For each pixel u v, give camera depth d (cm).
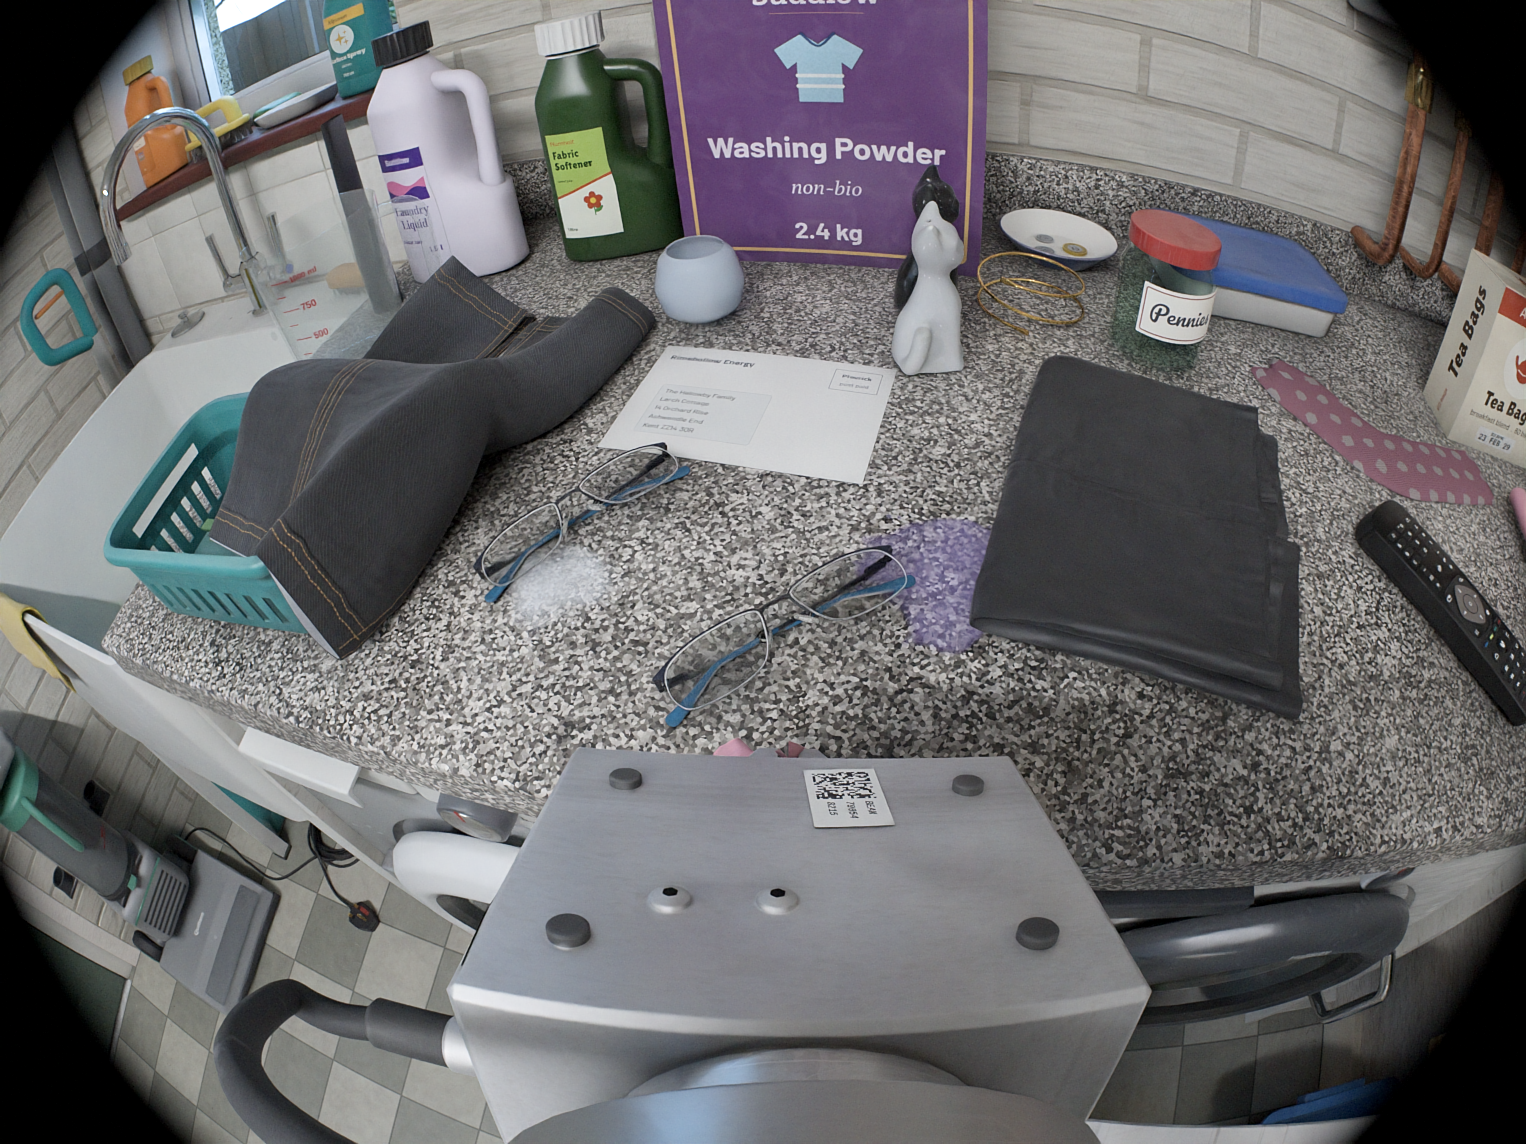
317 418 40.0
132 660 37.4
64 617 69.4
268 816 117.7
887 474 42.5
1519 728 25.3
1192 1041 85.3
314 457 39.2
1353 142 46.9
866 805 12.9
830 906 10.0
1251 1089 75.9
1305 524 37.6
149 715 51.9
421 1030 9.3
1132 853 26.8
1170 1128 21.6
